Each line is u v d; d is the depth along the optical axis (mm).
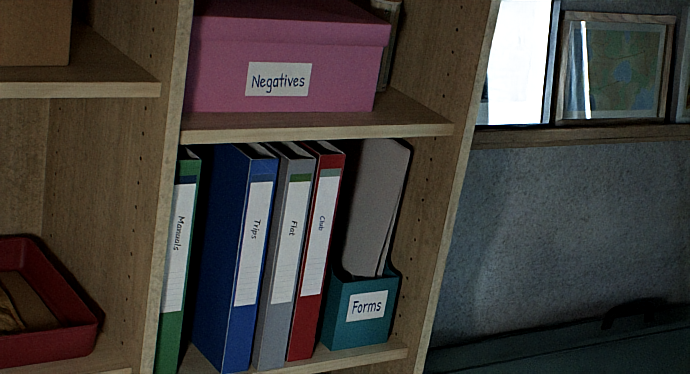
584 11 2213
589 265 2570
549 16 2146
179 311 1541
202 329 1653
